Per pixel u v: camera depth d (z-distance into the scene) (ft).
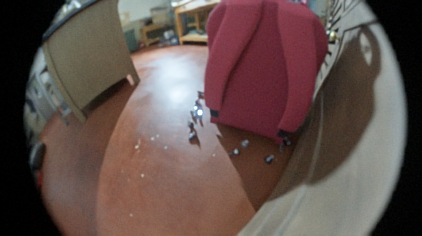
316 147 0.442
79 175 0.821
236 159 1.194
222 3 0.469
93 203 0.628
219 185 1.009
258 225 0.396
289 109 0.783
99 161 1.092
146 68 3.585
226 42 0.627
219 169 1.125
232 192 0.953
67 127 1.638
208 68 0.832
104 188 0.837
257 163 1.143
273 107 0.902
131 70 2.391
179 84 2.375
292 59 0.523
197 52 4.385
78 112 1.515
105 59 1.651
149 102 1.989
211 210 0.839
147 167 1.125
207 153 1.259
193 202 0.893
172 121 1.616
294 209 0.275
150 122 1.620
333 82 0.560
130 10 6.331
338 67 0.487
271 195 0.611
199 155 1.244
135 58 5.850
